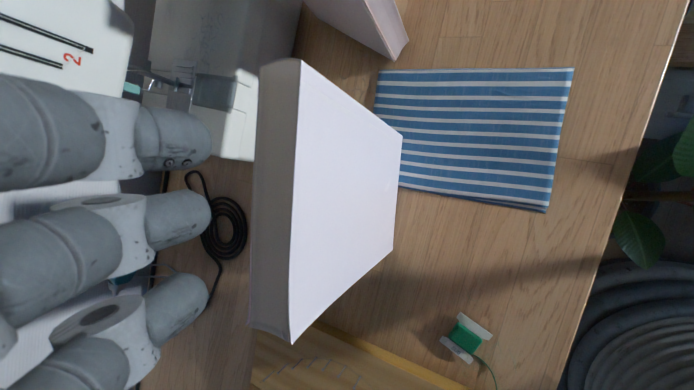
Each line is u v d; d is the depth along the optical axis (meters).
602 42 0.214
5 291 0.059
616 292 0.642
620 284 0.673
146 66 0.267
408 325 0.285
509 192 0.241
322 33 0.324
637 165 0.499
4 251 0.060
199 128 0.099
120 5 0.373
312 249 0.134
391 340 0.293
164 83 0.321
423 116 0.273
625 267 0.689
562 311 0.228
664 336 0.531
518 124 0.238
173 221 0.105
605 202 0.215
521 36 0.238
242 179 0.384
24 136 0.053
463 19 0.257
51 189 0.355
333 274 0.159
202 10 0.290
